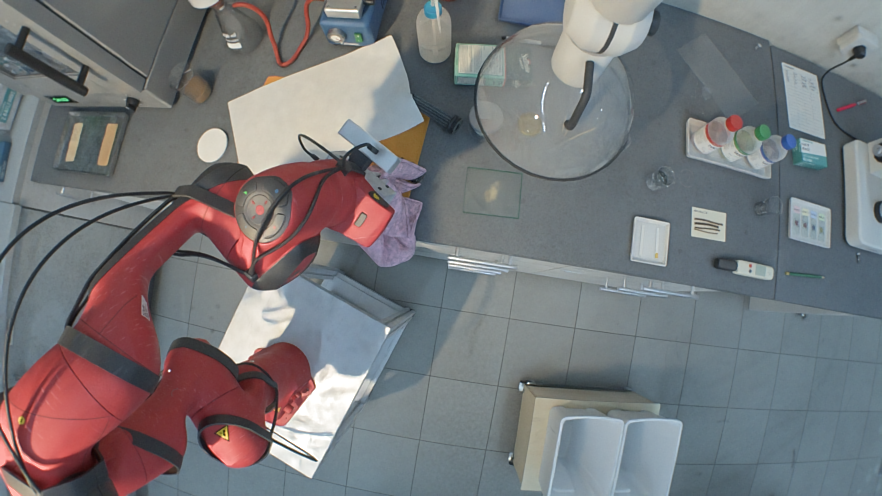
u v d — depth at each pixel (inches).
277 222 15.27
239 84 35.10
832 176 33.81
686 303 68.01
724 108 34.43
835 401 65.73
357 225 20.66
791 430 65.55
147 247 15.50
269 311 39.09
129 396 13.04
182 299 69.09
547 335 67.95
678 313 67.89
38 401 10.54
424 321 68.37
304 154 34.32
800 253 33.24
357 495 66.07
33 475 10.95
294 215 15.46
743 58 34.88
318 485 66.26
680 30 35.13
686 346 67.40
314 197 16.19
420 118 33.73
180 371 23.23
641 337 67.67
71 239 45.81
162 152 34.71
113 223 53.79
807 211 33.35
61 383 11.16
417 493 66.03
